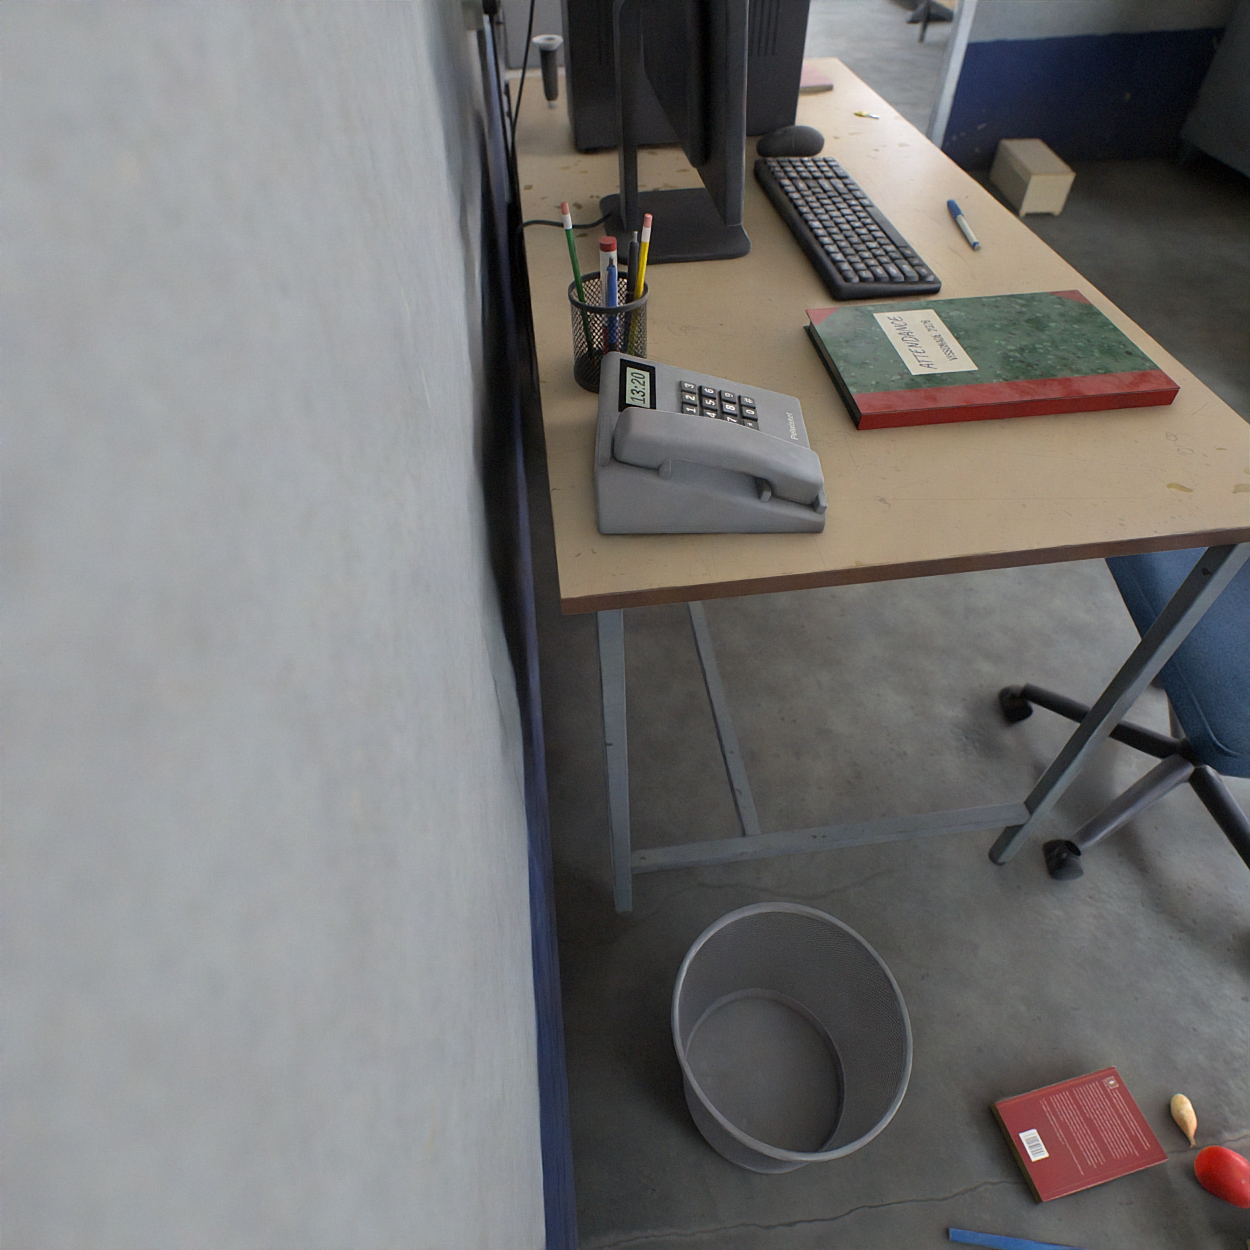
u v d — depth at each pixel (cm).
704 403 74.1
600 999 115.5
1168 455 75.8
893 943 119.9
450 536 50.7
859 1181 100.4
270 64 23.2
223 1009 14.3
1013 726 145.4
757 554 67.9
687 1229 97.6
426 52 67.9
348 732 23.9
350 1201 19.8
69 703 10.9
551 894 118.4
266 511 19.1
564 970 118.3
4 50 11.0
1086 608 164.3
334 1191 18.8
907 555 67.4
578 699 151.5
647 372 75.5
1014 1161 101.5
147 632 13.1
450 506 52.2
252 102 21.3
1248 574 106.9
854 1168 101.3
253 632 17.5
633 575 66.5
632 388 73.0
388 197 41.0
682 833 132.6
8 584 10.0
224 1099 14.0
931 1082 107.6
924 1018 112.9
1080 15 288.1
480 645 60.8
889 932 121.1
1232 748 89.6
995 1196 99.1
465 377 71.6
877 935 120.8
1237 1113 104.4
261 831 16.8
